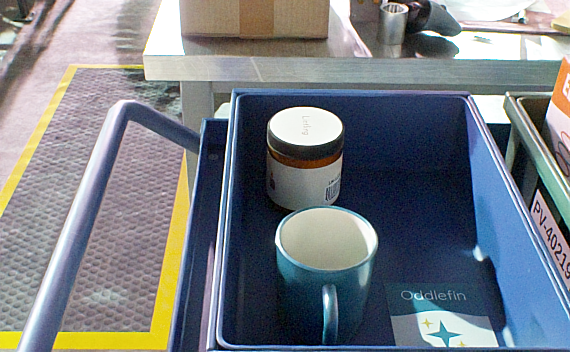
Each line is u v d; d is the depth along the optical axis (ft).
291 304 1.809
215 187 2.500
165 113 8.164
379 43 3.096
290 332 1.883
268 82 3.253
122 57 9.444
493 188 2.106
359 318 1.859
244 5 3.006
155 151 7.491
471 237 2.266
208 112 3.320
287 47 3.042
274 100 2.432
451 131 2.510
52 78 8.898
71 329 5.396
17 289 5.741
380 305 2.013
